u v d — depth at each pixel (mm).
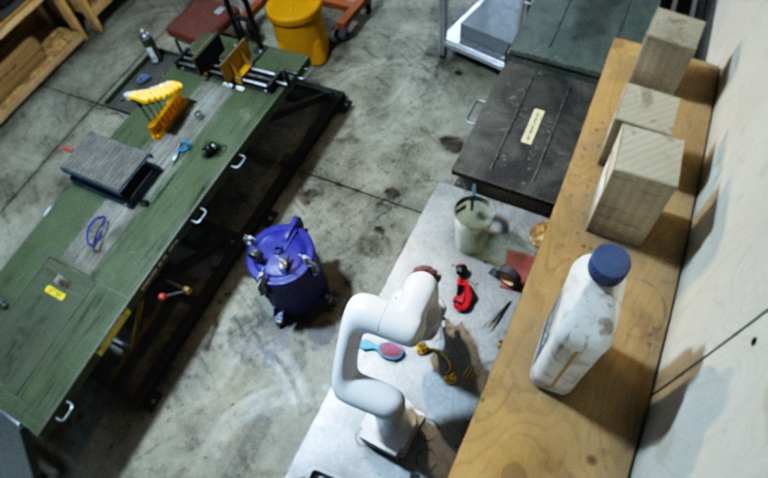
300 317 2561
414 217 2772
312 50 3309
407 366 1466
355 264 2672
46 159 3285
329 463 1360
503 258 1598
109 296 2083
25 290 2140
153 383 2418
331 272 2663
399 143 3025
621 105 756
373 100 3212
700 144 840
